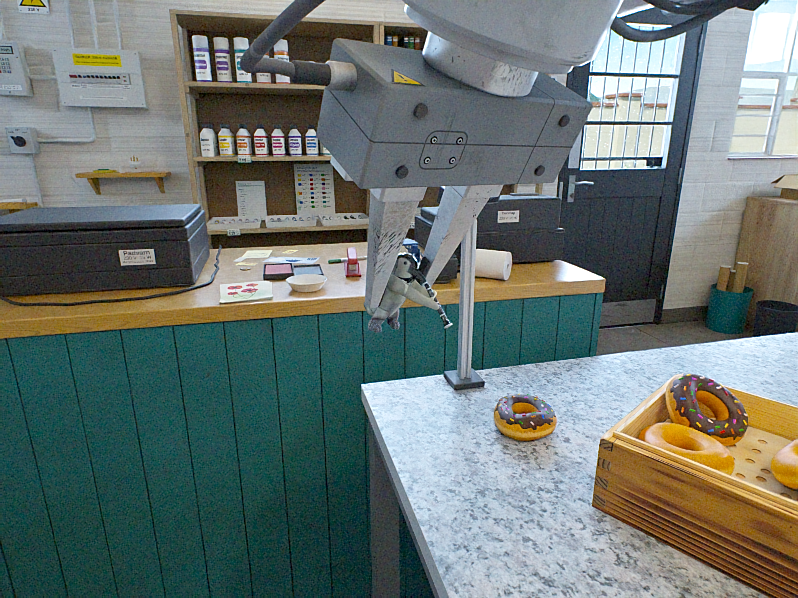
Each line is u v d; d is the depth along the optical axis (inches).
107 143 101.25
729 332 139.29
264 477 46.89
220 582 48.93
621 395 35.83
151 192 105.52
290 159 96.63
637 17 119.72
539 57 7.82
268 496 47.55
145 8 96.42
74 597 45.73
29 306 41.05
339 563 51.66
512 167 10.43
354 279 49.09
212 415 44.00
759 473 23.88
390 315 13.03
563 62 8.05
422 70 8.73
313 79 7.99
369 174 8.66
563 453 29.17
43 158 99.38
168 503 45.34
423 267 12.70
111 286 44.97
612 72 122.31
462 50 8.50
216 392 43.51
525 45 7.60
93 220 43.80
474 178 10.07
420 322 46.24
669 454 22.06
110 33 96.28
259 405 44.78
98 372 40.71
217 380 43.23
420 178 9.32
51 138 98.77
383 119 8.06
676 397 26.07
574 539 22.89
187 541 46.85
